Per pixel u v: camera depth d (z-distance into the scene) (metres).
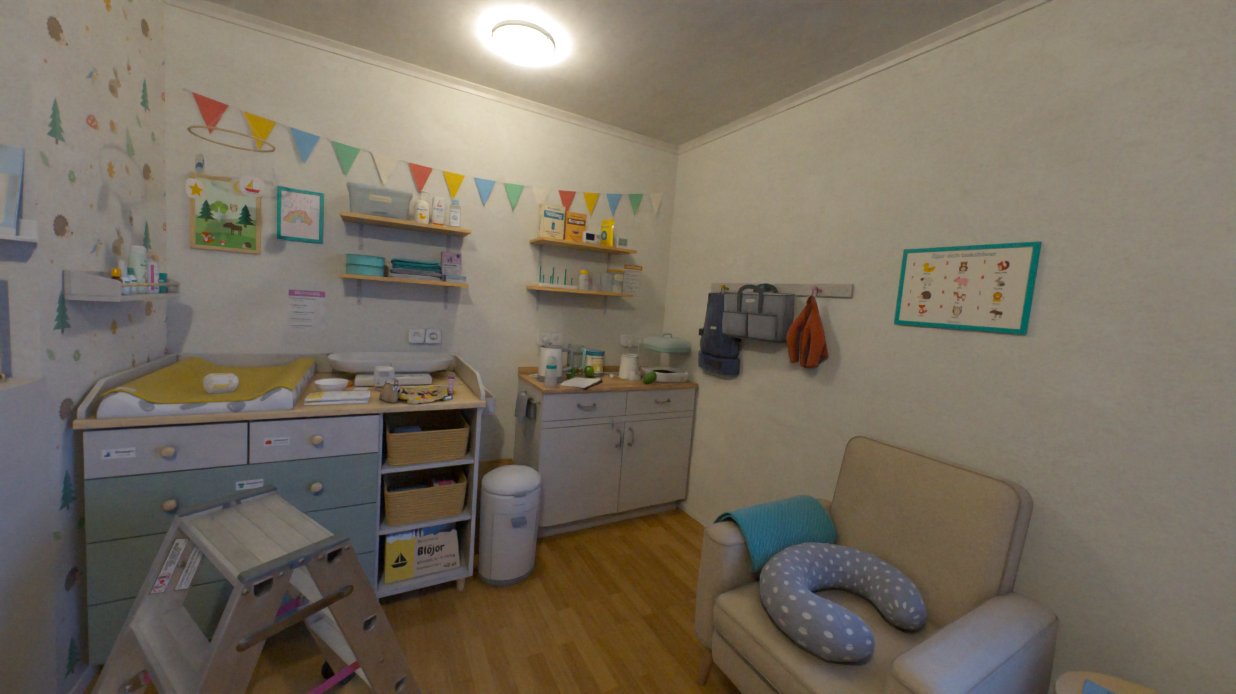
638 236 2.928
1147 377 1.166
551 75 2.136
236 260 1.925
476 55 2.007
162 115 1.744
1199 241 1.099
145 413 1.318
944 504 1.387
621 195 2.829
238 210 1.900
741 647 1.292
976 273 1.494
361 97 2.082
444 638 1.664
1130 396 1.191
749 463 2.374
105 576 1.320
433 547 1.847
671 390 2.648
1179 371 1.120
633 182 2.861
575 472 2.384
